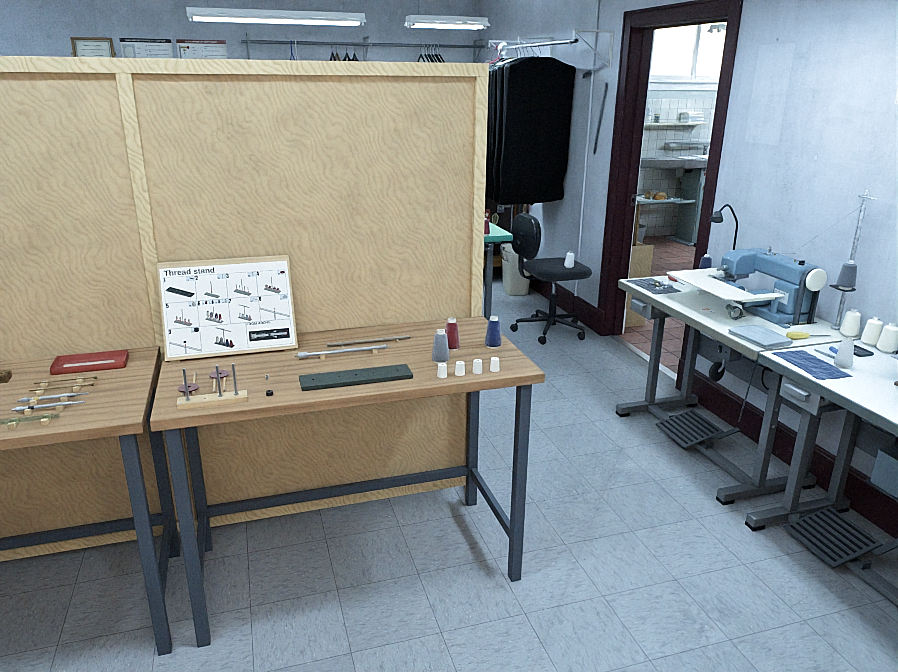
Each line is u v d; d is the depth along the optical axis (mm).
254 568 2601
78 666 2163
